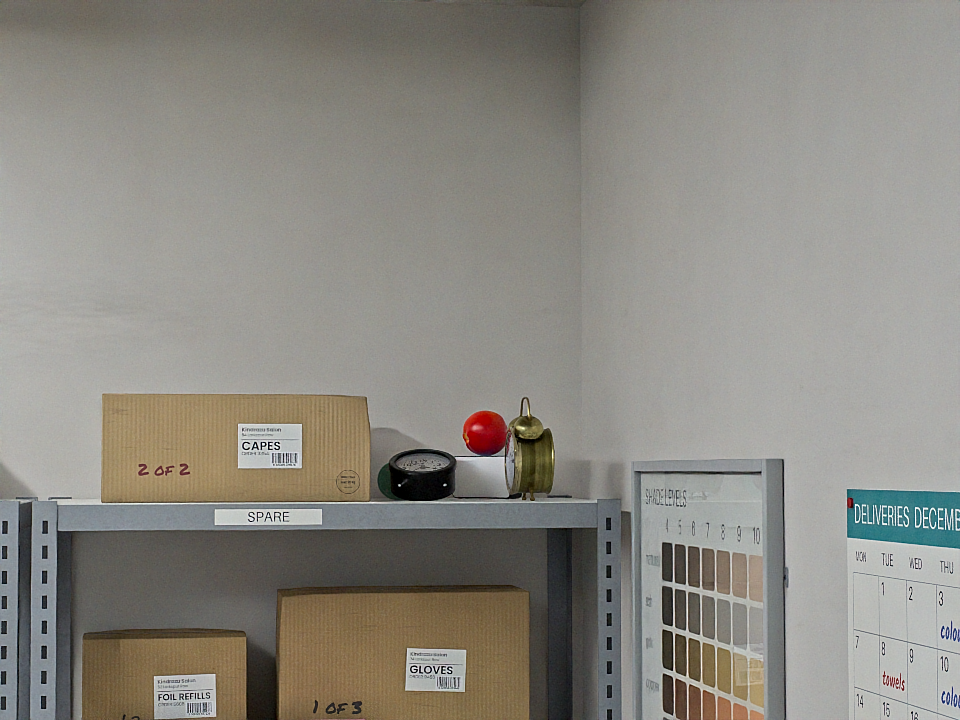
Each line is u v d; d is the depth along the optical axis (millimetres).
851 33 2118
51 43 3395
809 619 2245
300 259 3445
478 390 3483
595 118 3415
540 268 3514
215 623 3386
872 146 2052
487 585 3399
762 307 2435
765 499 2338
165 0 3432
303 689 3176
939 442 1866
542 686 3472
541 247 3516
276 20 3462
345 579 3426
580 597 3492
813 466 2236
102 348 3381
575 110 3541
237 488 3006
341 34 3479
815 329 2232
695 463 2654
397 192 3480
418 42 3501
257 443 3013
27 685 3313
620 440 3206
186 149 3423
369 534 3438
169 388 3395
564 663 3465
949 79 1847
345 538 3430
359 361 3452
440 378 3474
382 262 3468
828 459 2184
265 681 3394
